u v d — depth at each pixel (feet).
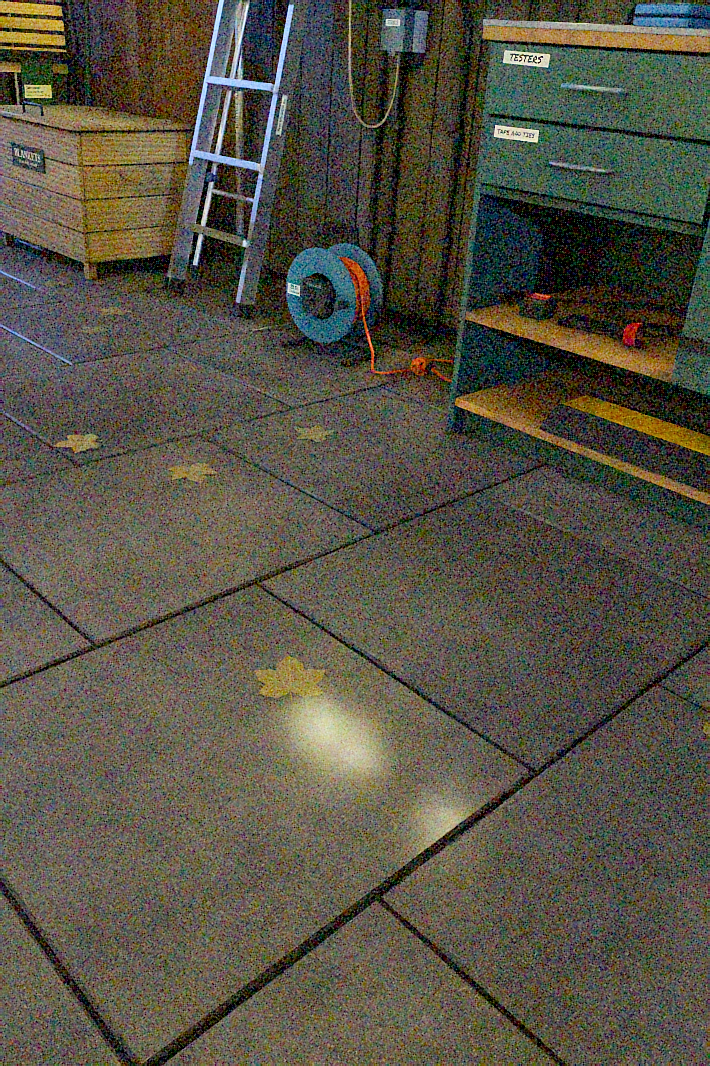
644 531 5.949
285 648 4.559
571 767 3.924
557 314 6.864
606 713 4.268
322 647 4.587
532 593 5.171
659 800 3.782
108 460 6.389
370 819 3.592
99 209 10.510
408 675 4.425
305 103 9.853
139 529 5.538
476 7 8.001
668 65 5.136
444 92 8.507
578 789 3.809
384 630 4.752
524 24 5.691
